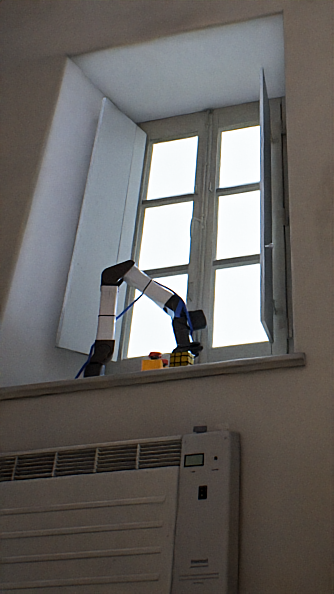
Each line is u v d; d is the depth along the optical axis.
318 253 1.519
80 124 2.166
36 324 1.741
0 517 1.226
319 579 1.139
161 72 2.279
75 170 2.079
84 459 1.260
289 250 2.041
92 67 2.236
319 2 2.040
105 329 1.652
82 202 2.077
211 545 1.116
